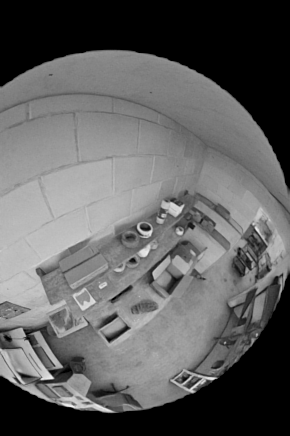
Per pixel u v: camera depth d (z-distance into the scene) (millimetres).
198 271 2169
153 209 980
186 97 92
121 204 675
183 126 475
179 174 898
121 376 750
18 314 657
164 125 429
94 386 514
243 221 931
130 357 1084
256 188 510
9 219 315
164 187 866
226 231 1306
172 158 679
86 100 196
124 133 375
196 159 964
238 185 822
